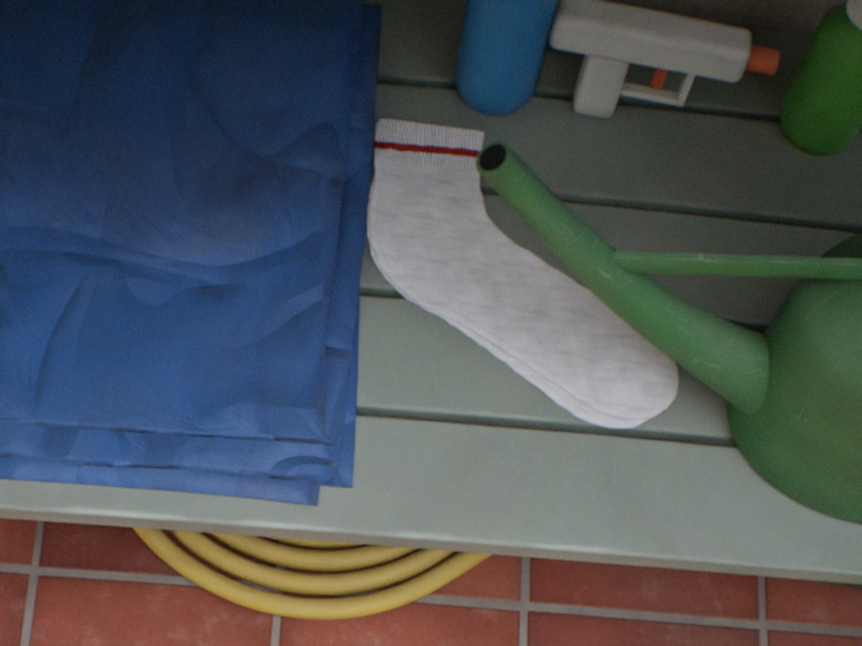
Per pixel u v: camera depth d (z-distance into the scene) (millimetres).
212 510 981
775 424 941
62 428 991
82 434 990
